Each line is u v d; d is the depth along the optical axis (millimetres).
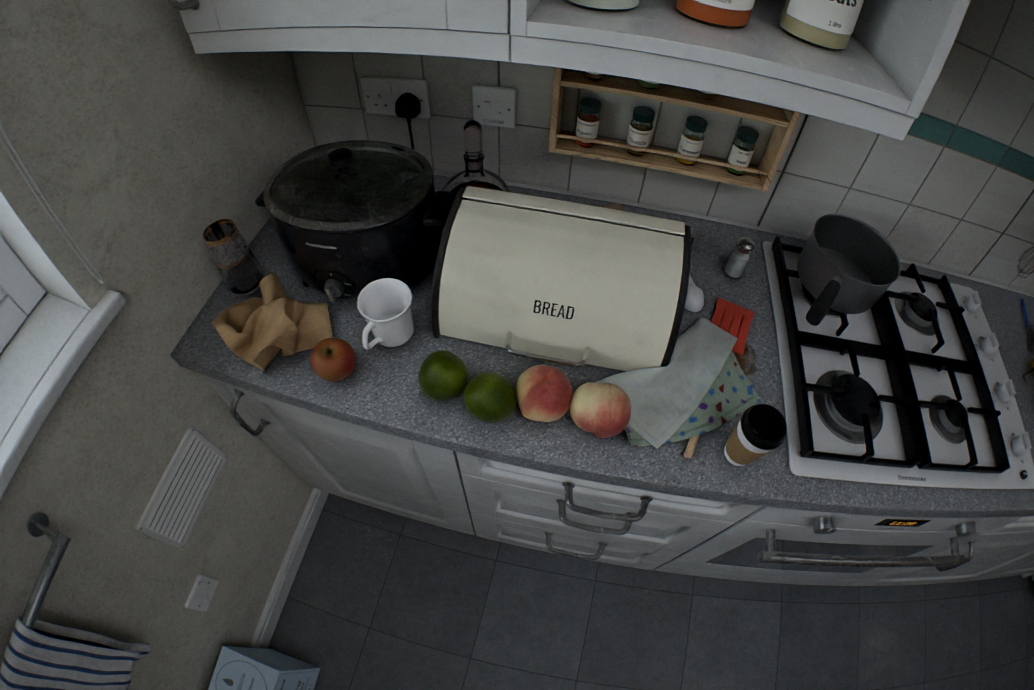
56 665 372
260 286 785
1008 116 609
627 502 751
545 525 979
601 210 744
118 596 605
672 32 479
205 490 851
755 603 1206
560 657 1136
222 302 825
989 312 820
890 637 1056
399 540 1361
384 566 1304
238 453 979
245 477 1012
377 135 1035
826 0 447
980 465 587
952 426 629
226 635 930
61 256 504
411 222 737
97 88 505
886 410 676
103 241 574
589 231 720
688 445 651
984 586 1084
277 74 895
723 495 619
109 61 511
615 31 470
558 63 516
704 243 942
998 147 659
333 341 701
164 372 735
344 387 720
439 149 1029
